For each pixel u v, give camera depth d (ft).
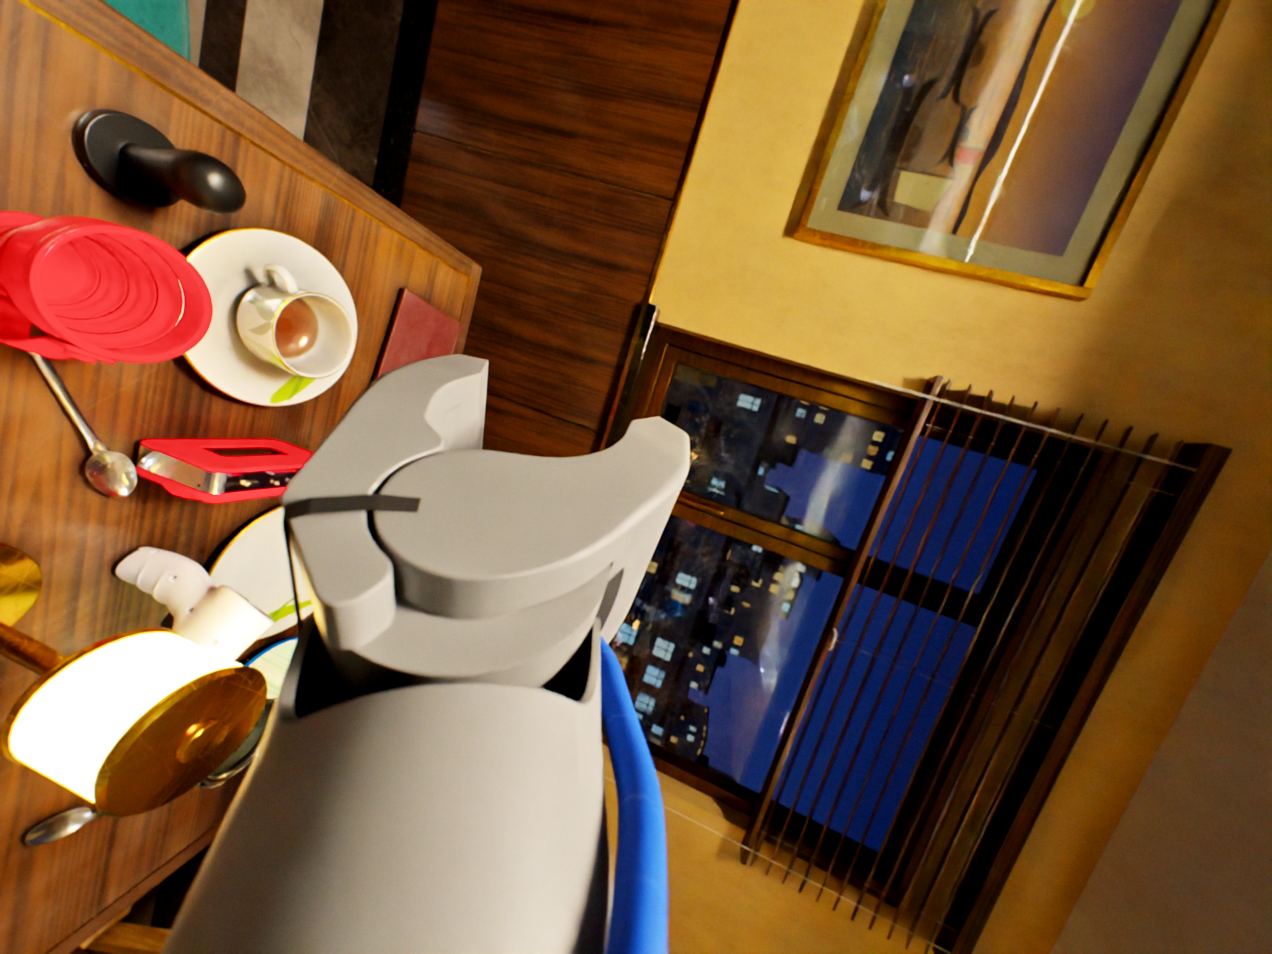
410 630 0.273
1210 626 3.327
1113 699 3.487
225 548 1.589
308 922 0.170
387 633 0.268
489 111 3.995
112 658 0.909
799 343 3.690
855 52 3.439
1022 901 3.749
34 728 0.834
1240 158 3.067
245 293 1.409
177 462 1.272
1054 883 3.689
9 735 0.838
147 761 0.850
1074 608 3.480
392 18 4.002
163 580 1.324
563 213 3.943
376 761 0.210
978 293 3.414
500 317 4.150
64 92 0.999
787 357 3.718
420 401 0.395
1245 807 2.916
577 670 0.406
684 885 4.340
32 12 0.930
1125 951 3.271
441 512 0.299
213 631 1.238
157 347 1.089
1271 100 3.013
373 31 3.885
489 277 4.136
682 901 4.358
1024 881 3.731
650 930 0.200
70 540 1.246
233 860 0.195
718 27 3.569
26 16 0.925
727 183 3.694
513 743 0.233
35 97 0.967
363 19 3.784
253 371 1.489
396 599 0.286
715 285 3.782
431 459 0.338
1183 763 3.291
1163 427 3.272
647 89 3.713
